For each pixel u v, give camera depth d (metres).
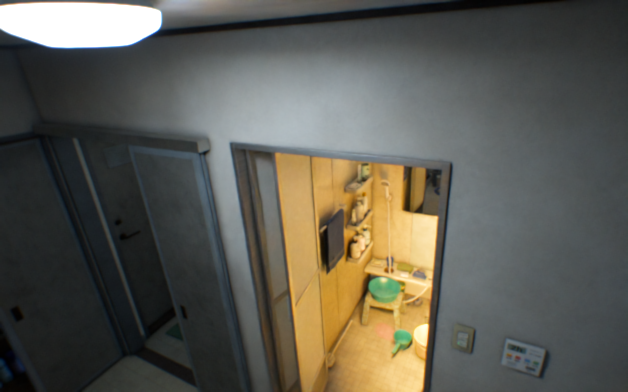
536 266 1.071
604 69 0.822
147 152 1.637
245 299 1.829
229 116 1.403
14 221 2.043
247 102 1.335
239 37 1.242
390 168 2.999
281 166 1.511
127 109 1.677
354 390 2.438
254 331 1.904
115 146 2.566
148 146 1.609
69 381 2.457
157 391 2.502
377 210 3.219
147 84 1.548
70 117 1.927
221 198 1.613
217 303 1.858
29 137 2.045
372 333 2.917
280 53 1.192
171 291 2.029
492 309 1.195
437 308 1.297
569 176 0.939
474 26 0.908
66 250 2.319
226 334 1.937
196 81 1.412
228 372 2.091
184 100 1.482
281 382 2.058
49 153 2.134
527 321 1.154
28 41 1.676
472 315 1.241
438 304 1.289
